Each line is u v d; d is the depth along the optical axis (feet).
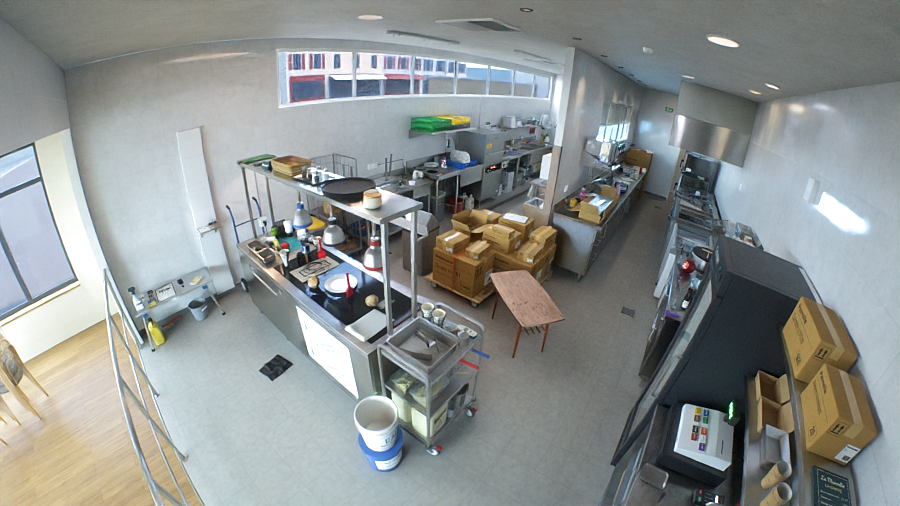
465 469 7.276
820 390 2.229
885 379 1.649
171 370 8.363
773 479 2.479
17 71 1.669
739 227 9.273
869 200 2.704
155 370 8.166
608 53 10.739
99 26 3.002
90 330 8.660
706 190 20.854
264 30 8.226
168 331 9.806
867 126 2.755
